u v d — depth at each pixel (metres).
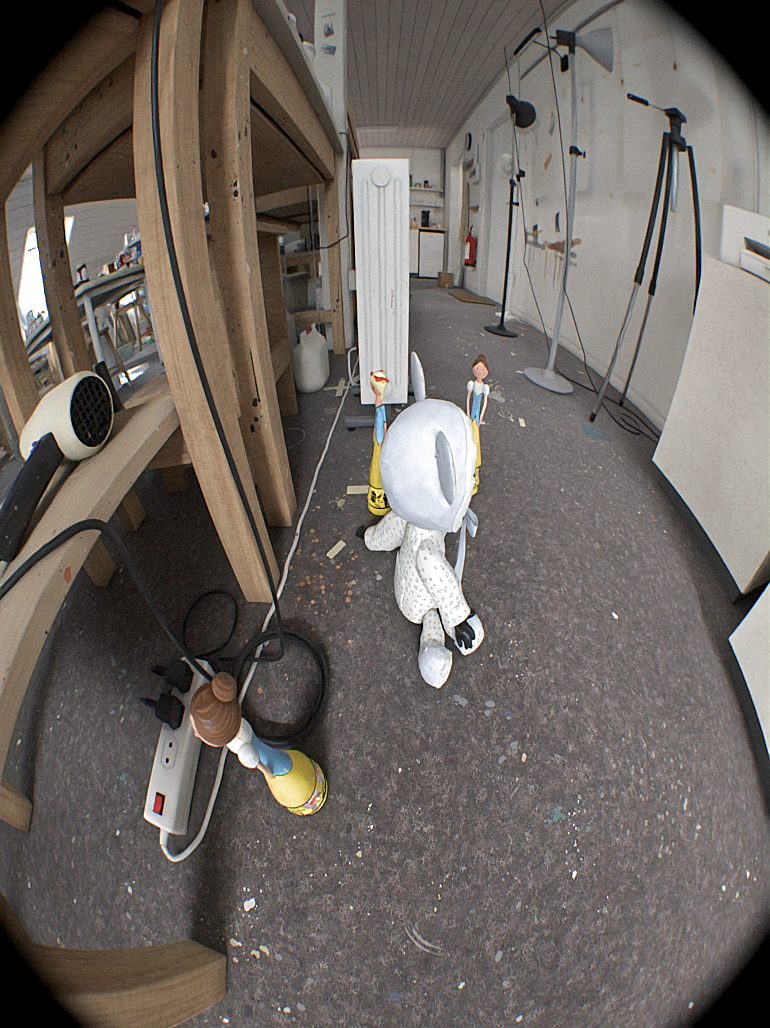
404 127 3.094
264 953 0.159
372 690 0.390
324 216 1.071
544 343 1.773
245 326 0.375
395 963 0.166
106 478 0.194
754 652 0.223
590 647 0.406
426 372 1.189
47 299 0.241
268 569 0.311
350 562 0.540
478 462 0.614
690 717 0.282
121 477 0.202
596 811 0.248
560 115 0.978
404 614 0.454
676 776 0.234
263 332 0.413
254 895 0.207
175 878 0.193
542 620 0.449
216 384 0.291
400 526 0.450
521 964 0.145
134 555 0.546
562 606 0.463
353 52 1.253
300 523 0.596
